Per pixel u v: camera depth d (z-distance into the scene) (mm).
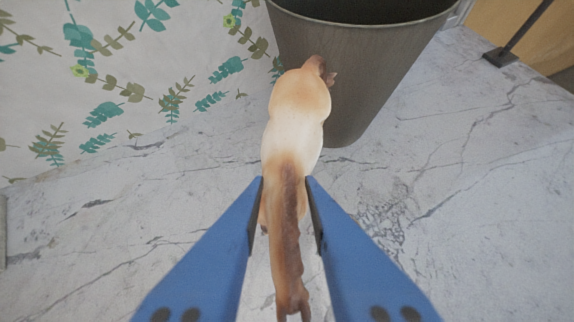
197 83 543
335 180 485
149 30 417
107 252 458
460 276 380
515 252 389
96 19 375
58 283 439
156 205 498
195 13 424
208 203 489
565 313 344
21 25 346
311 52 310
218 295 59
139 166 553
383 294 58
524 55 1225
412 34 263
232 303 64
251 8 455
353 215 446
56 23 359
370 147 516
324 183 485
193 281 63
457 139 504
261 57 554
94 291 425
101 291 424
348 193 469
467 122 523
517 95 545
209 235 85
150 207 497
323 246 85
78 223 496
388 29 253
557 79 1637
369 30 256
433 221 426
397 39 266
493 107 536
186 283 63
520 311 350
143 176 538
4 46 357
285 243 121
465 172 466
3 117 437
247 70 568
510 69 587
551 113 513
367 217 442
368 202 456
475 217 422
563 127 493
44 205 526
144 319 53
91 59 417
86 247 468
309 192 126
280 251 122
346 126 436
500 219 416
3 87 399
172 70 493
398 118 547
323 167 503
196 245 79
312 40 292
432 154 493
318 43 292
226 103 628
